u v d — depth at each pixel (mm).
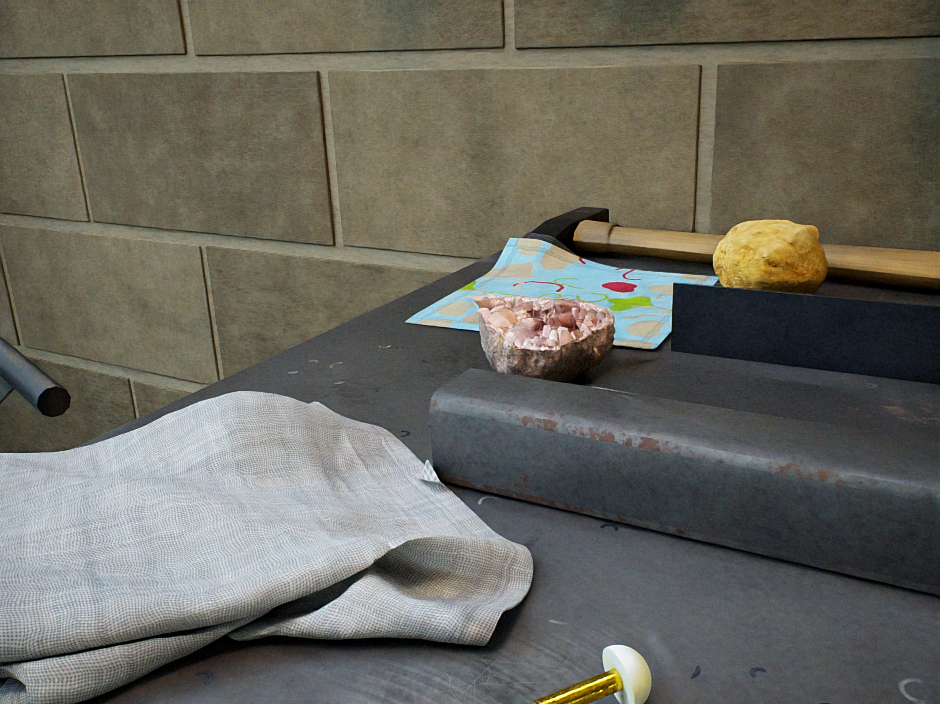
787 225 586
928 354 462
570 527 348
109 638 268
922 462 301
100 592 277
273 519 321
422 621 279
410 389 487
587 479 346
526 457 357
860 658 272
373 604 283
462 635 278
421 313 607
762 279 571
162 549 307
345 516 339
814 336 485
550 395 367
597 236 728
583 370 482
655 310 592
